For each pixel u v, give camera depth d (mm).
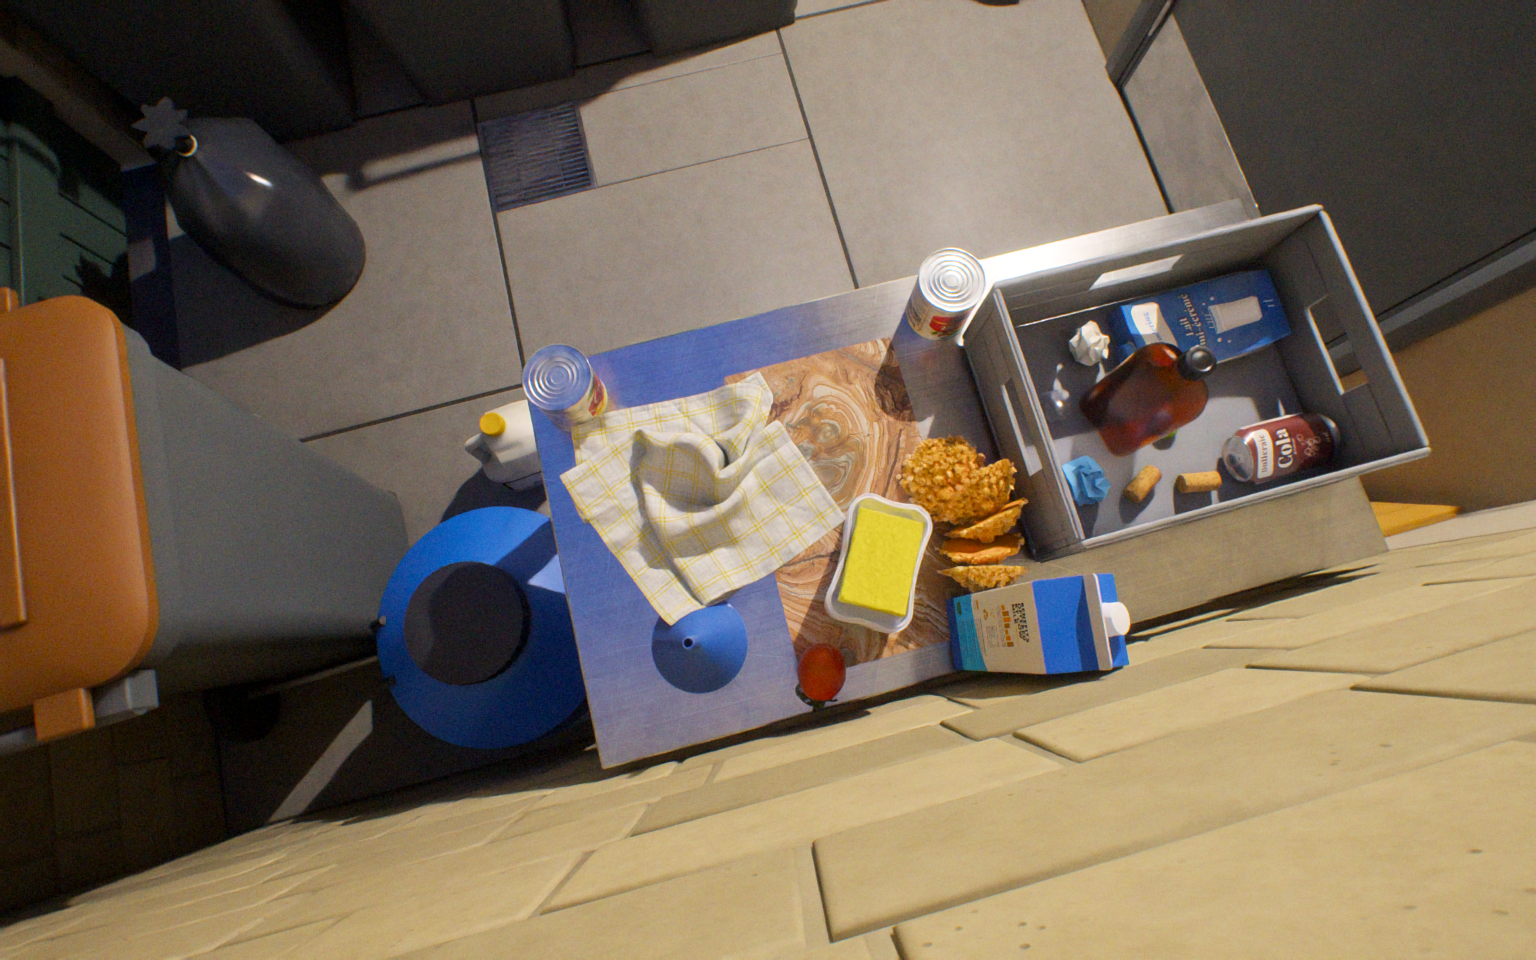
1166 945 189
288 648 1212
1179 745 367
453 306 1896
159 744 1525
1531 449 1212
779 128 1998
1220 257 898
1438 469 1384
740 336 962
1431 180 1260
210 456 1082
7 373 886
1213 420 925
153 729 1520
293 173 1644
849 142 1990
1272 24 1492
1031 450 918
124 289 1848
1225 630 718
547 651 1178
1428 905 175
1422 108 1244
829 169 1974
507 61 1915
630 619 891
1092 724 469
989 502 822
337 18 2004
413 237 1935
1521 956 147
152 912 753
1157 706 469
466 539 1229
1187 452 917
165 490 946
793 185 1963
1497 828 201
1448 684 345
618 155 1982
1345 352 1504
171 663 975
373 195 1960
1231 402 930
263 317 1891
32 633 826
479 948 343
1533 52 1062
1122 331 921
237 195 1554
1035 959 200
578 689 1213
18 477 858
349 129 2000
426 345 1875
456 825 804
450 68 1892
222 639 1025
